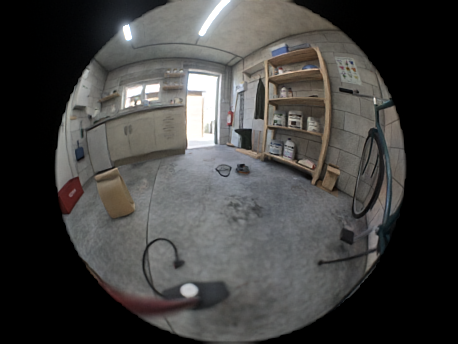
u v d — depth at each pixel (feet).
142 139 3.849
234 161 4.700
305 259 0.773
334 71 1.065
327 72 1.364
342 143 2.007
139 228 1.107
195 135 13.070
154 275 0.497
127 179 2.503
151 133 4.046
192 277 0.666
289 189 2.596
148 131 3.911
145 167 3.639
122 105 3.268
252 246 1.179
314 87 2.236
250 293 0.498
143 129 3.706
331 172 2.216
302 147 3.618
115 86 2.015
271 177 3.299
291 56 1.941
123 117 2.730
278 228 1.450
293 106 3.444
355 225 0.782
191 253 1.007
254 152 5.869
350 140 1.674
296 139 3.795
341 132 1.945
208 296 0.435
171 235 1.214
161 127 4.251
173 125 4.578
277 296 0.380
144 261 0.618
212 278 0.701
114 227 0.807
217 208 1.950
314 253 0.802
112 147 2.788
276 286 0.527
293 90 3.121
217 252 1.082
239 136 7.465
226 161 4.661
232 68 6.096
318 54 0.900
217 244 1.209
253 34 1.994
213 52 3.940
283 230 1.392
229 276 0.744
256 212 1.862
